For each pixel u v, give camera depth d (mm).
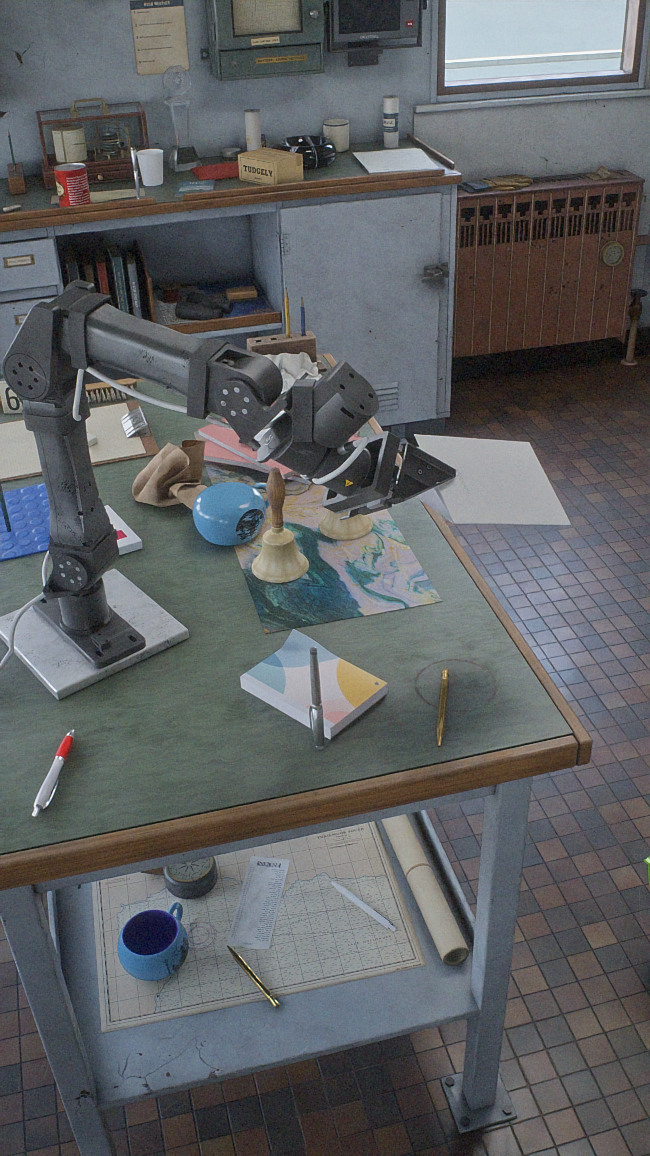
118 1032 1587
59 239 3485
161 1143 1742
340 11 3180
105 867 1168
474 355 3954
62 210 2977
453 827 2291
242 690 1350
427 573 1550
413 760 1240
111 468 1836
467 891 2151
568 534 3221
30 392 1205
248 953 1697
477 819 2308
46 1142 1746
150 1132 1758
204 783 1220
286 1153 1723
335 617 1468
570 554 3133
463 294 3810
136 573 1572
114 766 1246
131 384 2092
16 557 1615
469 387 4085
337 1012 1606
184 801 1198
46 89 3241
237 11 3161
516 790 1345
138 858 1173
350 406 1089
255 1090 1815
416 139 3514
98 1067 1541
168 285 3530
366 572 1555
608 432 3753
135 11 3184
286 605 1494
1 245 2995
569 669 2708
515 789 1344
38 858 1137
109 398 2053
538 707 1308
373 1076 1831
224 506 1594
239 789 1210
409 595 1505
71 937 1730
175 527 1673
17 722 1313
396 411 3610
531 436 3743
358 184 3149
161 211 3046
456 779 1234
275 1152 1725
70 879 1246
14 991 1987
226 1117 1777
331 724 1267
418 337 3482
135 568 1582
